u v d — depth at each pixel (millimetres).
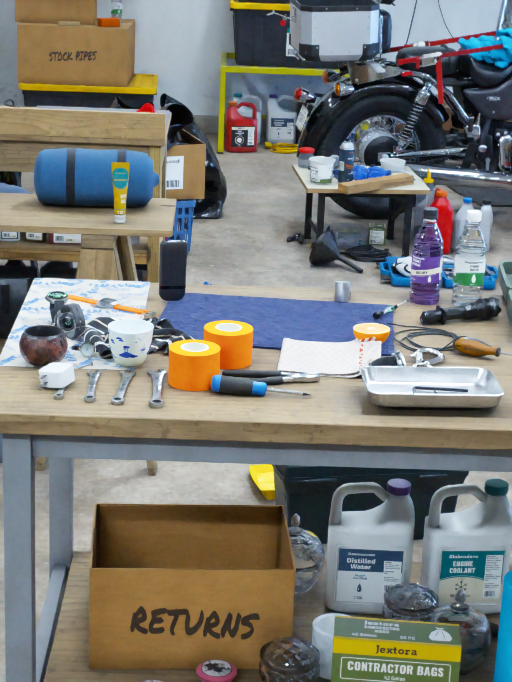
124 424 2612
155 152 4957
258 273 6539
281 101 9324
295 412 2662
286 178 8289
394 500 3241
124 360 2817
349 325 3120
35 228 4250
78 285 3317
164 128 4921
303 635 3197
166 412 2637
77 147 4953
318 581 3426
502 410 2712
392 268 6584
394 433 2625
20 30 8653
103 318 3022
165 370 2836
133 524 3261
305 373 2816
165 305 3211
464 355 2986
